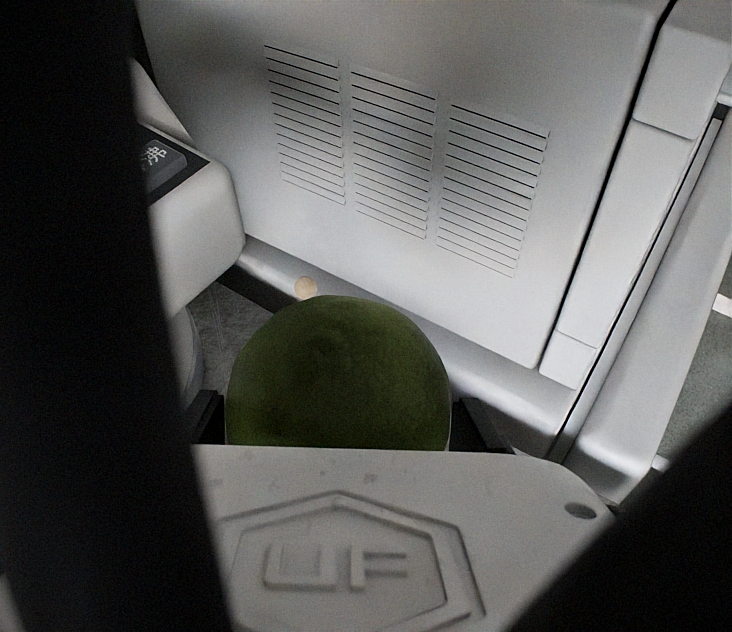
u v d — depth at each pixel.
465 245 0.359
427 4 0.265
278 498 0.101
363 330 0.173
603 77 0.243
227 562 0.083
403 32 0.282
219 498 0.100
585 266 0.319
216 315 0.461
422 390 0.171
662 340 0.440
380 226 0.392
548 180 0.295
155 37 0.383
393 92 0.310
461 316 0.409
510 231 0.332
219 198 0.197
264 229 0.471
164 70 0.402
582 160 0.276
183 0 0.346
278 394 0.165
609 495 0.419
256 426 0.167
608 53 0.235
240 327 0.454
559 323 0.361
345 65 0.316
